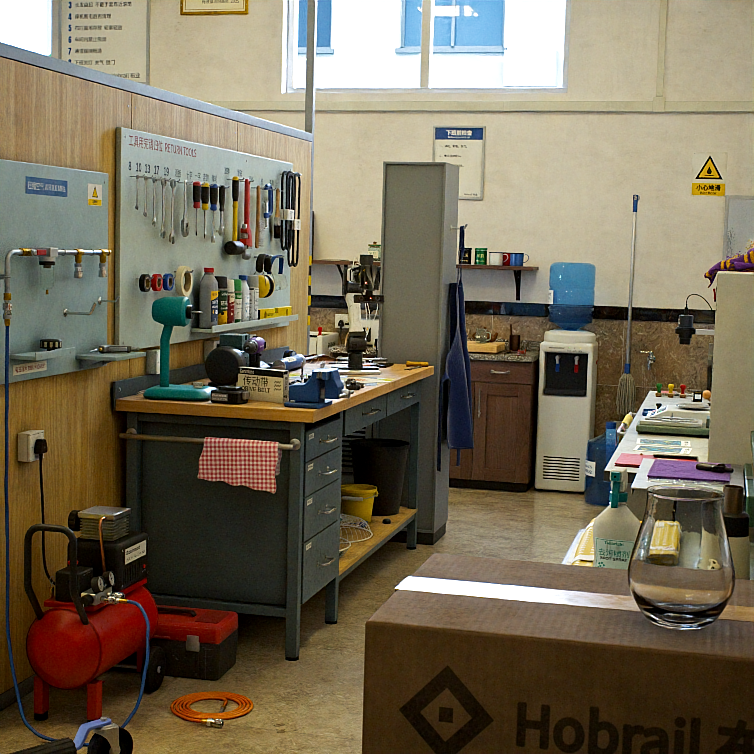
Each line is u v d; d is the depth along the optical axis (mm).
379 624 1091
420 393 6261
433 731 1087
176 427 4651
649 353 8036
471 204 8295
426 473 6395
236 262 5683
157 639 4367
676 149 7964
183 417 4603
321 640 4825
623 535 2499
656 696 1039
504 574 1261
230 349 5053
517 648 1063
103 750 3551
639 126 8004
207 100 8656
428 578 1237
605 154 8068
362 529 5601
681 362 8048
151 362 4888
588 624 1100
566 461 7869
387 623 1090
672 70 7929
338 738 3871
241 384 4733
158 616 4425
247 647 4716
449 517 7095
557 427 7865
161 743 3794
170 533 4692
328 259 8322
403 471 6146
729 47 7839
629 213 8064
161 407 4582
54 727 3894
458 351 6393
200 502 4654
